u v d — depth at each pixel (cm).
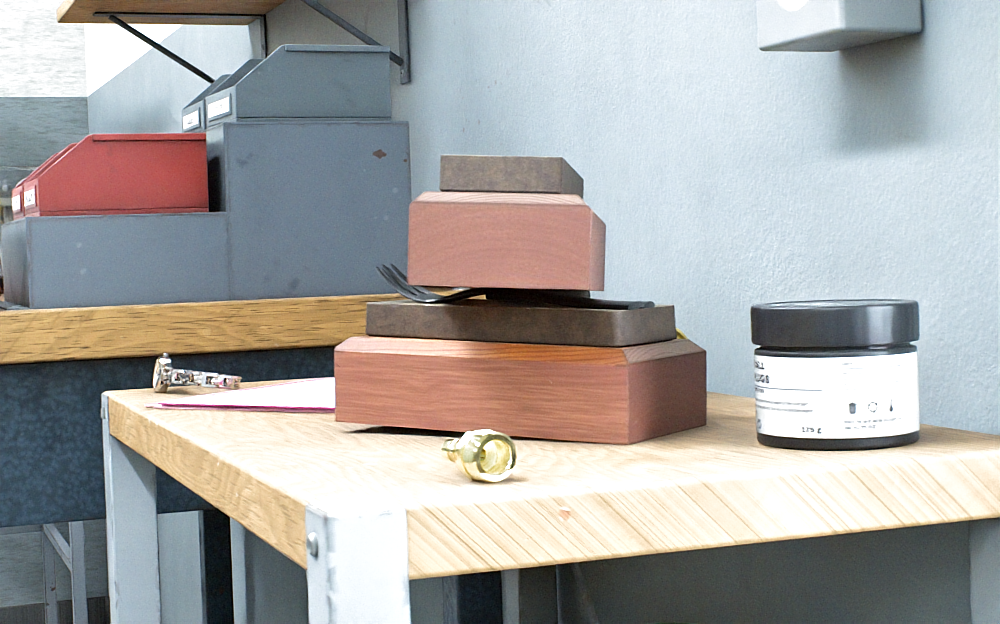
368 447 80.9
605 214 121.5
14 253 134.4
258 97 130.7
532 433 81.2
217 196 132.1
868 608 91.4
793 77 96.3
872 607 91.0
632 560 119.7
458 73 149.8
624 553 66.0
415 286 88.8
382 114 134.7
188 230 128.1
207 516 242.2
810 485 68.9
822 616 95.9
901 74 86.3
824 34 84.0
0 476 124.5
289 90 131.7
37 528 372.1
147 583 118.6
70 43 391.4
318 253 131.6
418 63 160.4
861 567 91.8
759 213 100.6
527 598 128.6
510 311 83.1
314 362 132.7
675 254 111.3
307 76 132.2
